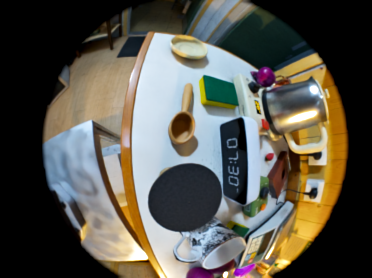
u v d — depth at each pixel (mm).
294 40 441
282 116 200
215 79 184
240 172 153
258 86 200
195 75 195
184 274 139
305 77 218
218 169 197
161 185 70
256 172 144
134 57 918
